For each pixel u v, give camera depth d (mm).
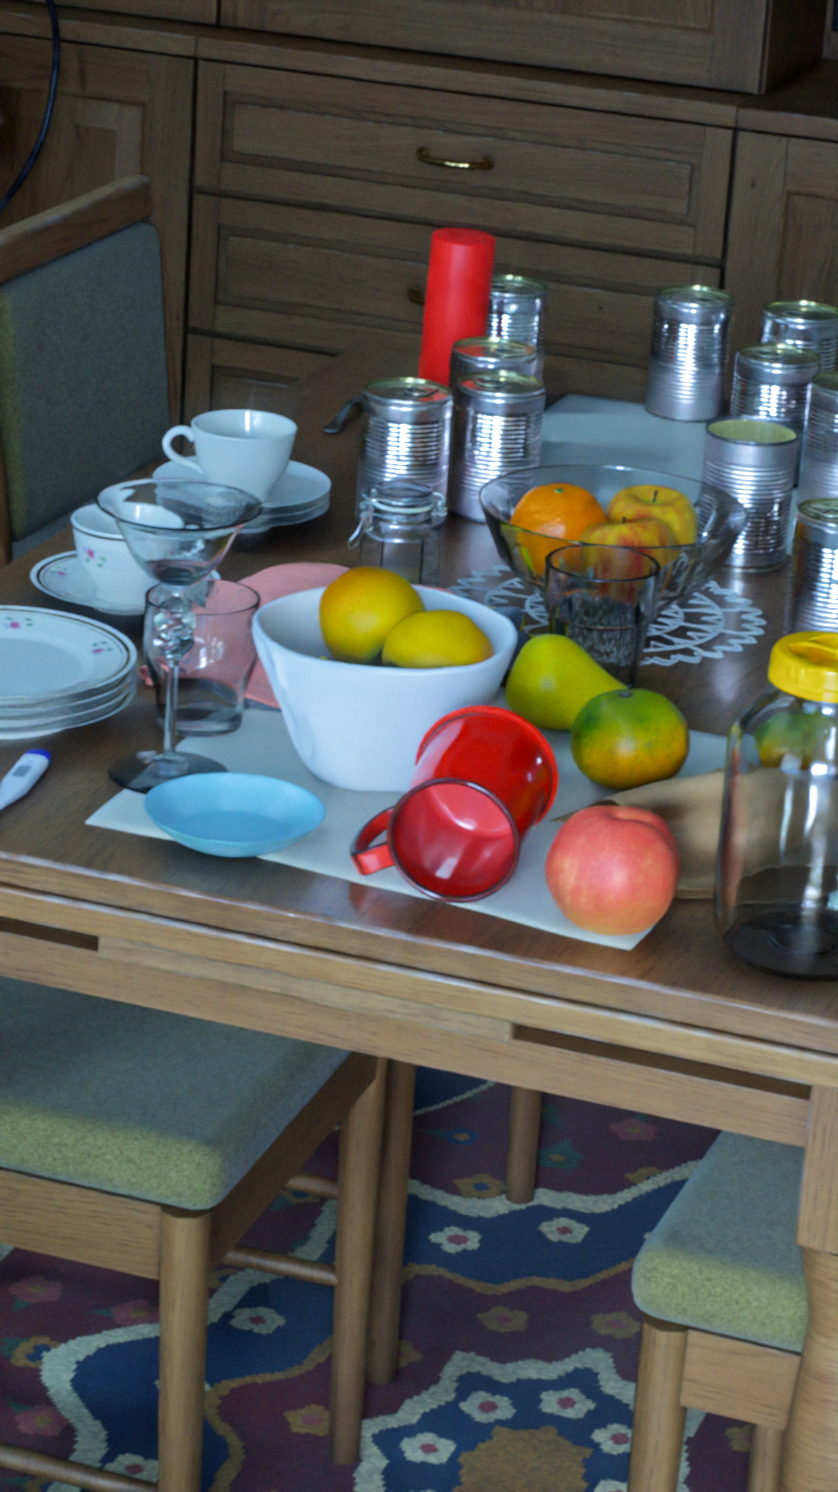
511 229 5203
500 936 2273
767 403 3169
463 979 2269
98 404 3249
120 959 2358
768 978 2239
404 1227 3182
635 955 2259
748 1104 2348
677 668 2751
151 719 2584
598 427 3340
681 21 5114
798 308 3360
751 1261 2498
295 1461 3107
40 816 2407
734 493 2949
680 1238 2522
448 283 3175
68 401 3193
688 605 2889
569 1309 3374
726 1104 2353
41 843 2365
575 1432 3177
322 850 2381
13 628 2635
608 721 2484
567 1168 3633
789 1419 2409
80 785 2462
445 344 3195
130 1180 2622
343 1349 3068
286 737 2566
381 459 3001
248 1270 3405
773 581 2958
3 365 3088
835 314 3345
